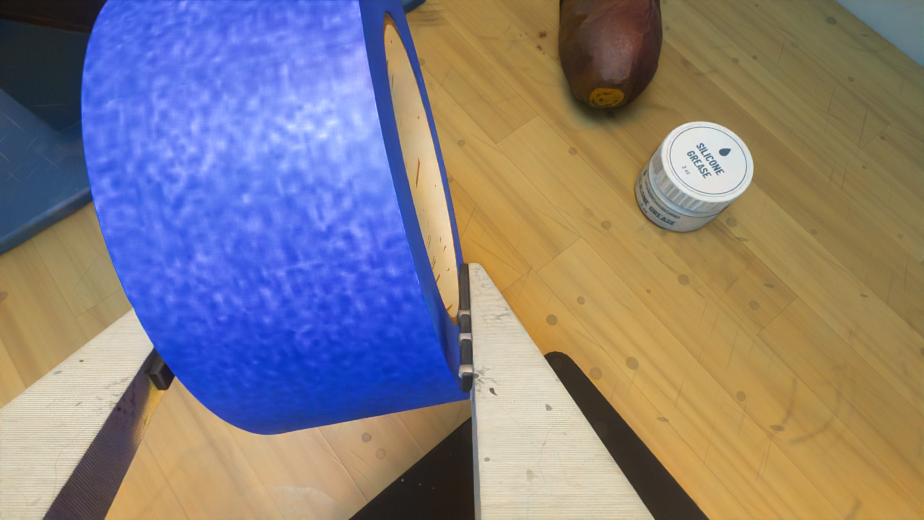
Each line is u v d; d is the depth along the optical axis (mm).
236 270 82
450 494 274
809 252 328
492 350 95
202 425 287
